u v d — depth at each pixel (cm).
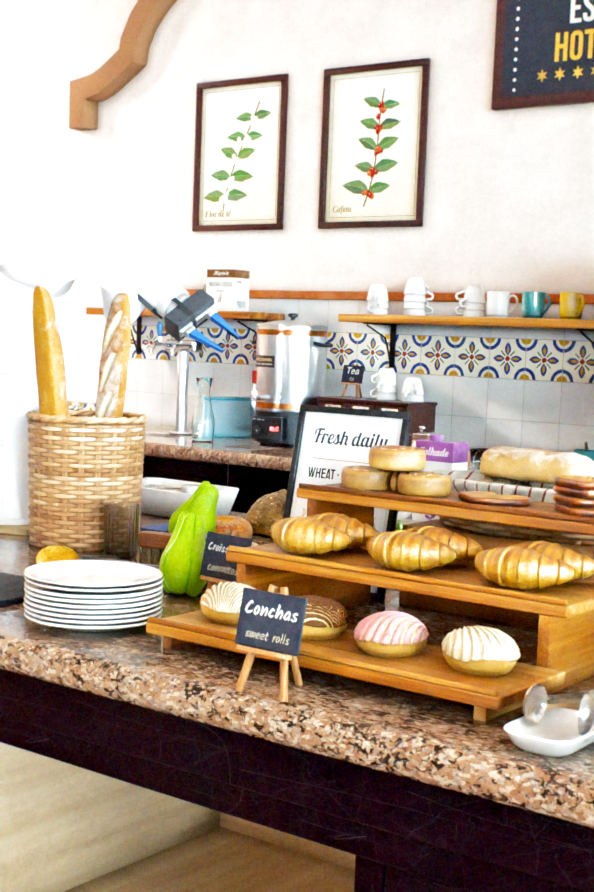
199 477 504.5
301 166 548.1
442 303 510.3
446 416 512.0
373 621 166.8
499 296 474.1
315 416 232.1
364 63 526.9
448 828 146.9
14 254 281.5
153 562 245.3
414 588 174.3
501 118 492.2
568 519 178.5
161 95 592.0
